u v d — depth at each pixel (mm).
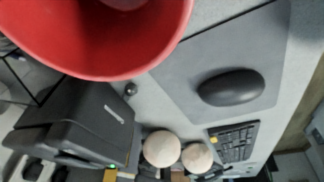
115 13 128
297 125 1799
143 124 356
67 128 143
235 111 269
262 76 178
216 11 130
